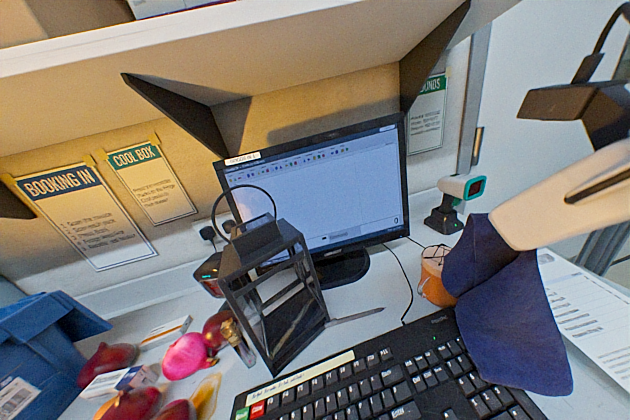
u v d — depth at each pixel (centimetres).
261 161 36.1
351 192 39.8
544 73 55.4
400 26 29.5
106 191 45.2
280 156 36.1
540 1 47.4
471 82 51.1
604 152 8.4
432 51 35.1
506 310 20.5
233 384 29.8
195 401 28.8
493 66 51.7
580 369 21.8
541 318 19.4
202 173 48.1
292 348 32.0
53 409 30.9
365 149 37.1
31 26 19.2
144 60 21.5
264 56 27.6
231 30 20.5
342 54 34.1
